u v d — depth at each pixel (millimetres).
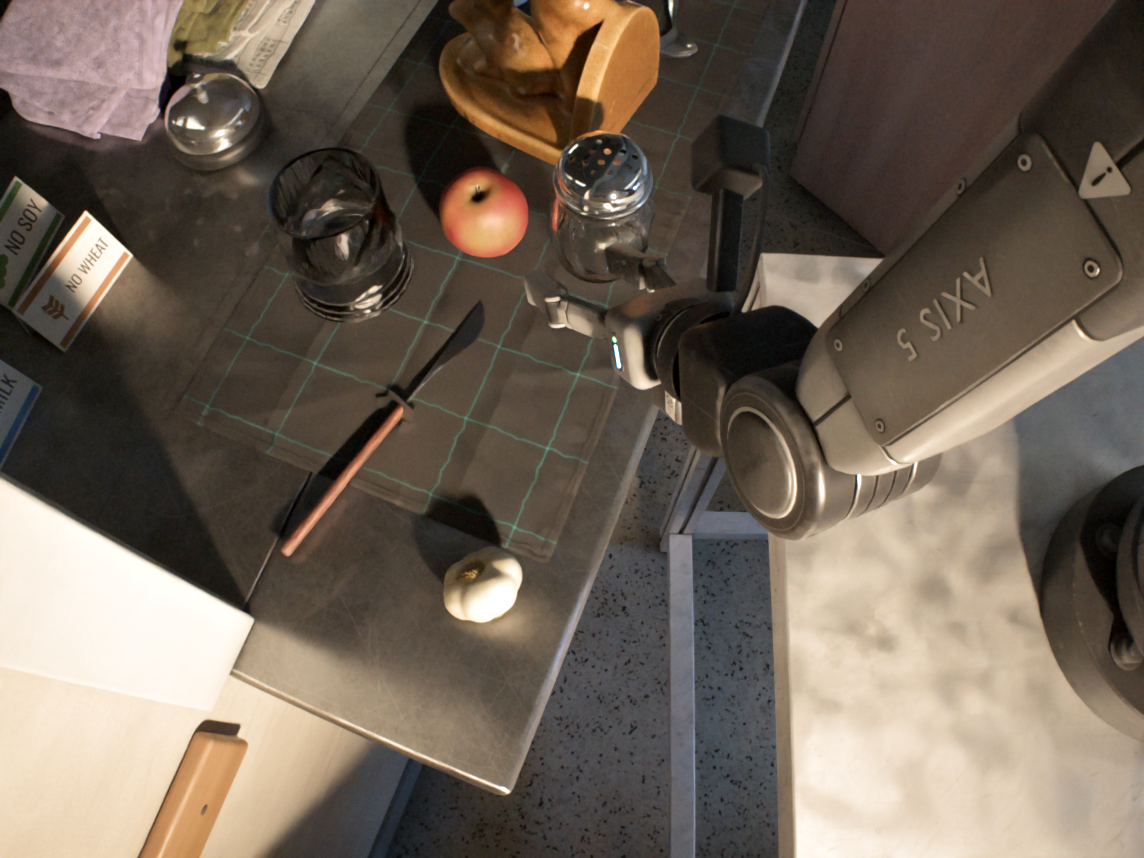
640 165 525
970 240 178
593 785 1325
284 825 753
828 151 1626
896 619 575
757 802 1313
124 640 375
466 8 610
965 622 574
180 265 618
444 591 504
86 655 348
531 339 590
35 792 357
